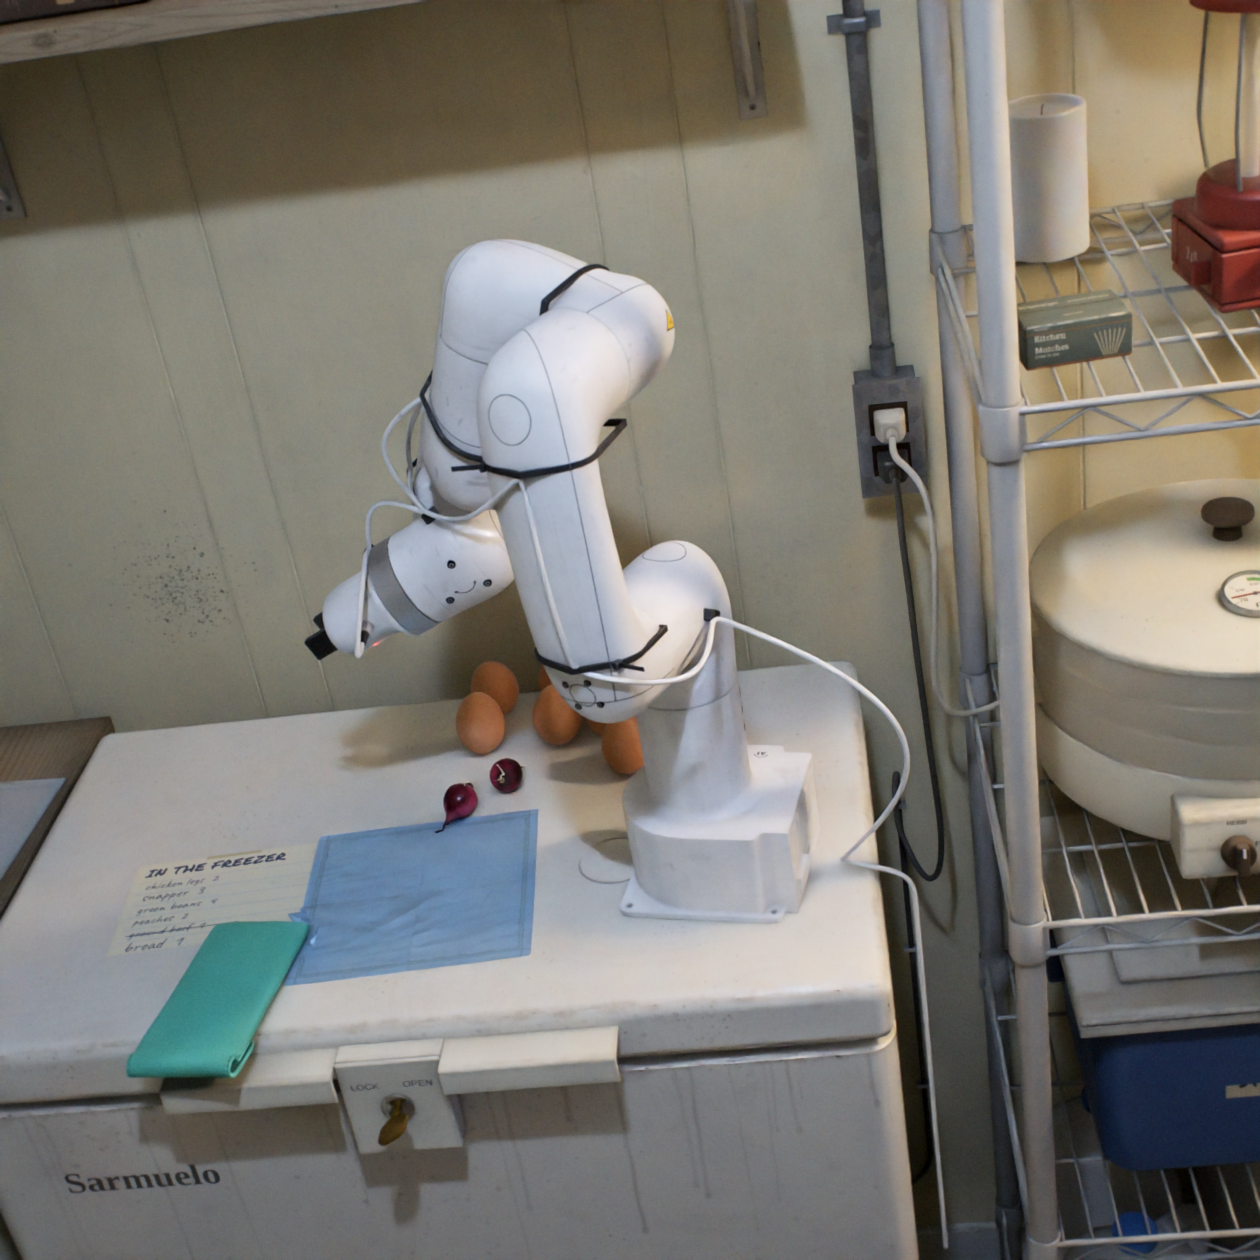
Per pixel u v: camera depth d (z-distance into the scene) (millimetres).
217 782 1644
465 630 1787
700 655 1295
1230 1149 1623
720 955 1332
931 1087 1490
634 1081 1341
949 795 1856
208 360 1657
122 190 1581
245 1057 1301
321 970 1385
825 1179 1382
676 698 1302
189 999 1348
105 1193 1430
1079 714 1465
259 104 1537
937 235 1525
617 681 1189
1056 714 1501
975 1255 2175
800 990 1291
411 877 1472
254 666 1821
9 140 1563
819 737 1562
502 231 1582
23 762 1786
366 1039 1329
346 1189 1414
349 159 1557
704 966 1324
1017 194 1414
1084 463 1664
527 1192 1405
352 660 1811
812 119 1519
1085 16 1467
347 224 1586
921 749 1830
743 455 1677
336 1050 1330
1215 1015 1517
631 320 1174
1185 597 1412
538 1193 1405
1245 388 1185
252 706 1845
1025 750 1333
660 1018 1304
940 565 1724
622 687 1199
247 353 1651
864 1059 1319
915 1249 1437
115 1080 1362
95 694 1847
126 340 1651
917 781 1849
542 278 1195
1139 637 1397
